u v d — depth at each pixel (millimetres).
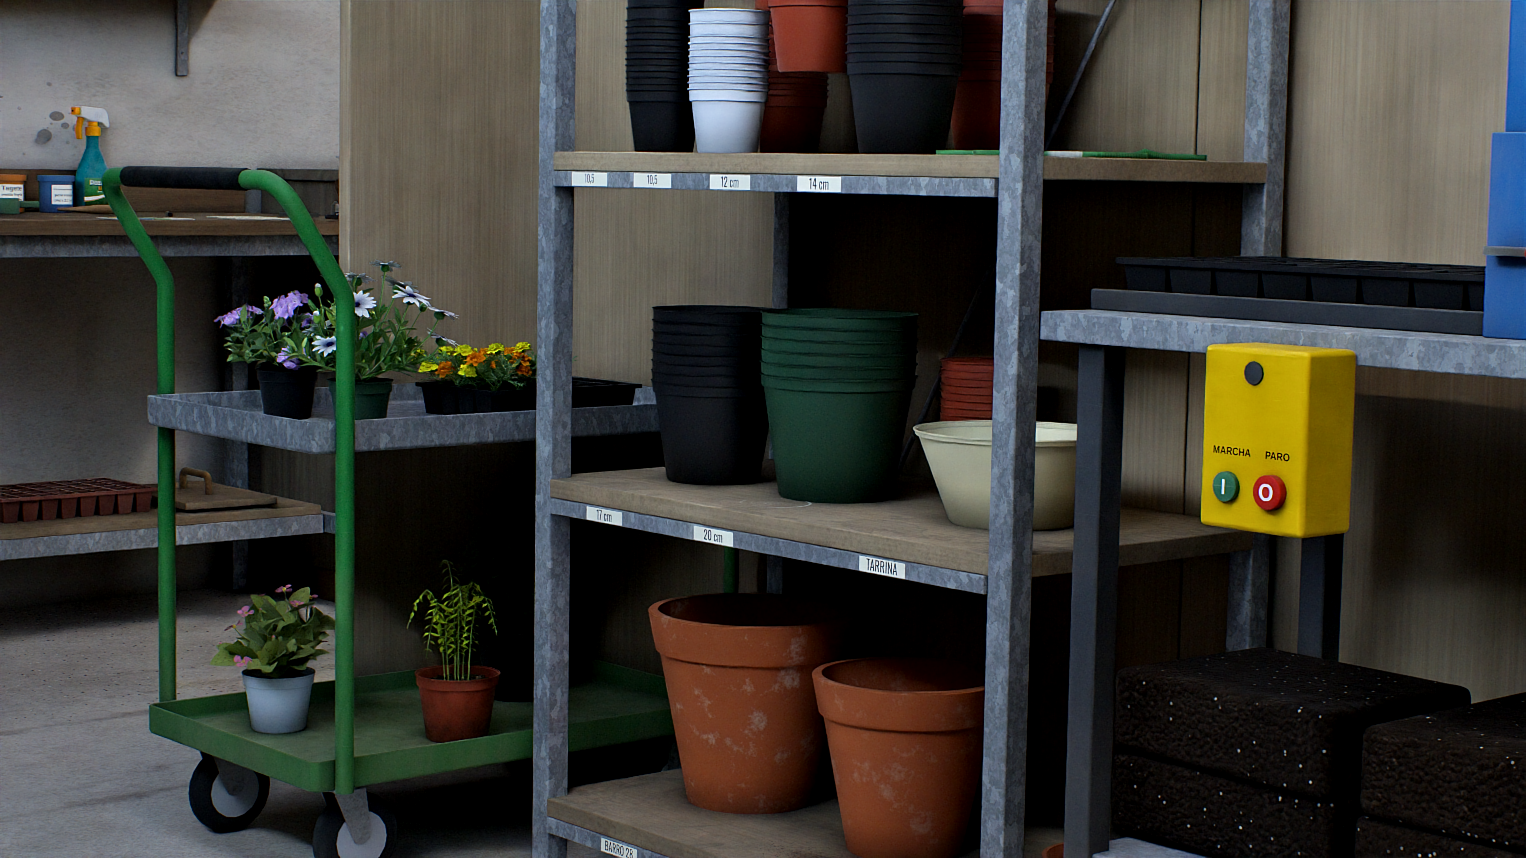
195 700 3722
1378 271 2455
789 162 3011
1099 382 2622
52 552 5088
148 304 5681
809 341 3162
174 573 3687
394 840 3478
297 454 5770
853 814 3170
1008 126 2741
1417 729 2456
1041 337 2662
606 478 3422
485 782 4038
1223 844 2641
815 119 3457
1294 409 2328
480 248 4024
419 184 3940
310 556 5750
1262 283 2580
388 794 3948
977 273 3431
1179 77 3152
